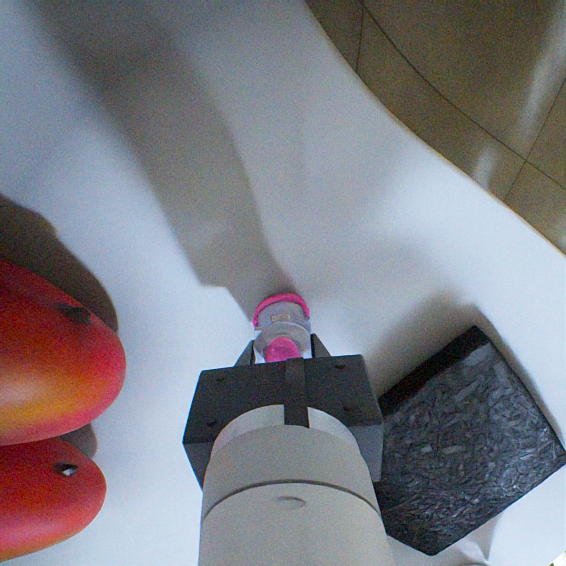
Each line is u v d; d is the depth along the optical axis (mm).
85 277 207
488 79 758
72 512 232
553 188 946
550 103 817
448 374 304
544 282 306
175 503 332
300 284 252
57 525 229
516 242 277
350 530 119
